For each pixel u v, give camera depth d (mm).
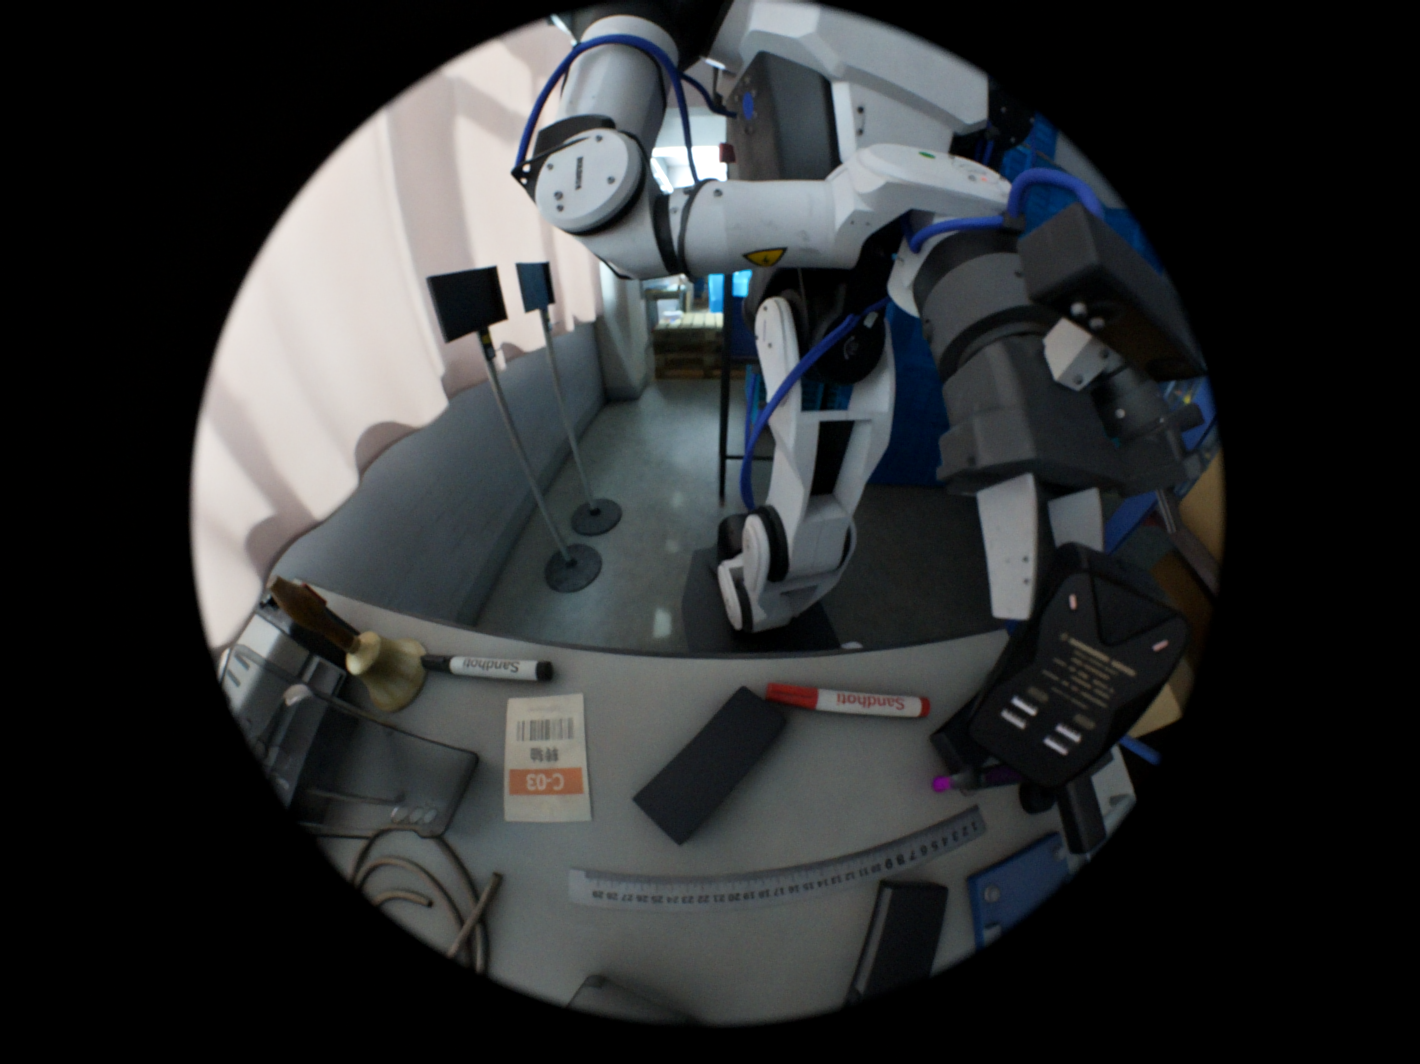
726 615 928
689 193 144
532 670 215
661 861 131
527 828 136
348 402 425
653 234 160
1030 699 73
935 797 146
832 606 1125
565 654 244
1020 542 93
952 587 1152
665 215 154
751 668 241
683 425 2194
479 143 492
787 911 103
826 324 292
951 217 111
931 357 1177
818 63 95
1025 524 91
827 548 485
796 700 205
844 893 107
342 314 346
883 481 1688
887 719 199
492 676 212
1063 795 78
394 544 666
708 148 2446
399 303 452
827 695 205
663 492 1630
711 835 146
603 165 120
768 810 158
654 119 139
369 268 342
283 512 285
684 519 1481
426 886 81
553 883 110
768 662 244
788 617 755
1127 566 61
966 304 109
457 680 212
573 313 1533
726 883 120
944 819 132
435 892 78
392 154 274
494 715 195
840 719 204
